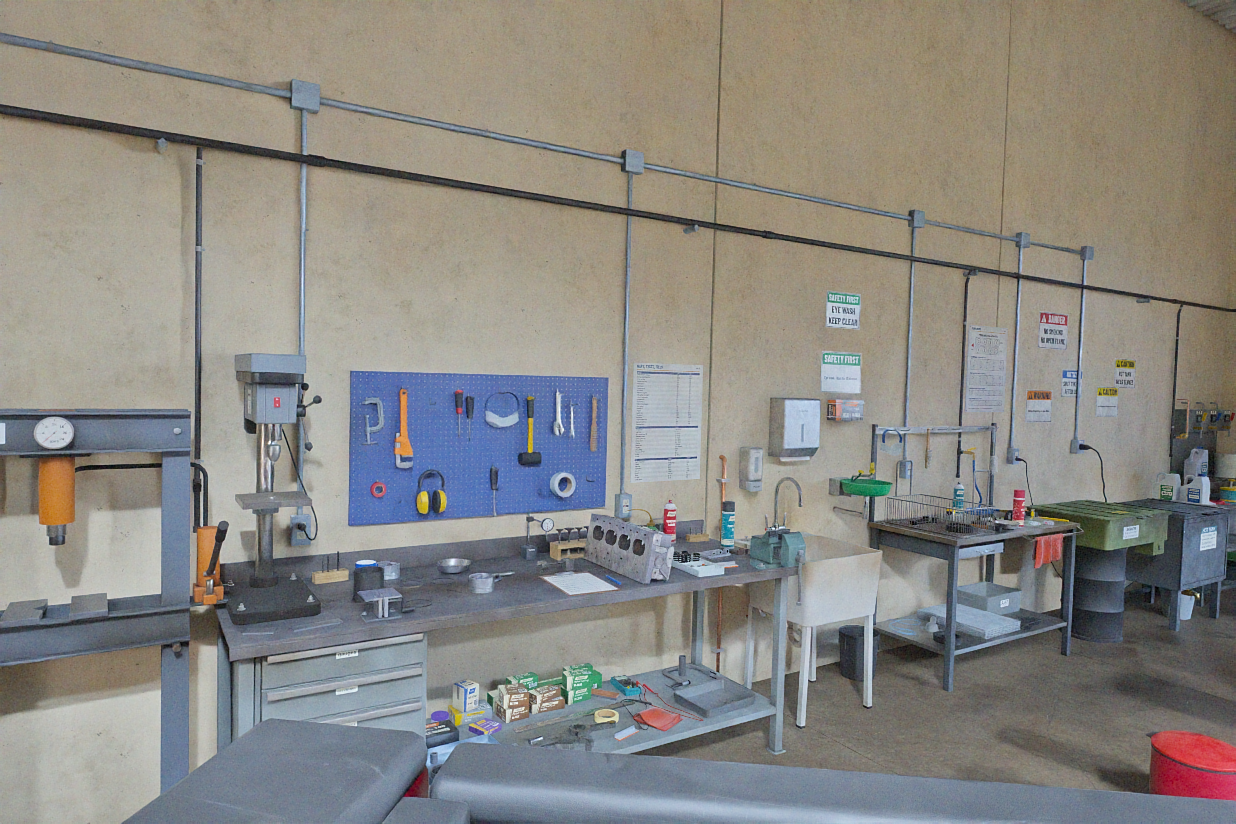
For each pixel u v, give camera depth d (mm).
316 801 407
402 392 3379
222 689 3009
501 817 456
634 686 3826
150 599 2717
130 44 2833
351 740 475
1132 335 6709
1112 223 6449
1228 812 449
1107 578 5457
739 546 4363
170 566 2638
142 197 2875
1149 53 6631
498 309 3633
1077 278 6212
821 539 4584
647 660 4179
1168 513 5576
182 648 2668
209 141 2913
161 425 2596
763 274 4478
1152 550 5549
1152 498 6549
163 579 2629
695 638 4232
